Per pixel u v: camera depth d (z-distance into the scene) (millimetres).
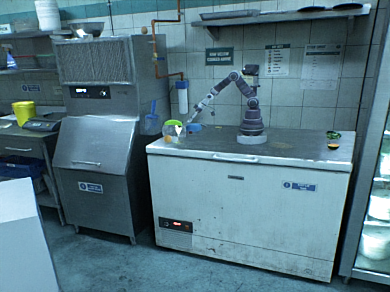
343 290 2022
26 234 1368
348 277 2038
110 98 2334
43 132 2674
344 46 2089
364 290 2012
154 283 2174
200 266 2309
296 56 2222
